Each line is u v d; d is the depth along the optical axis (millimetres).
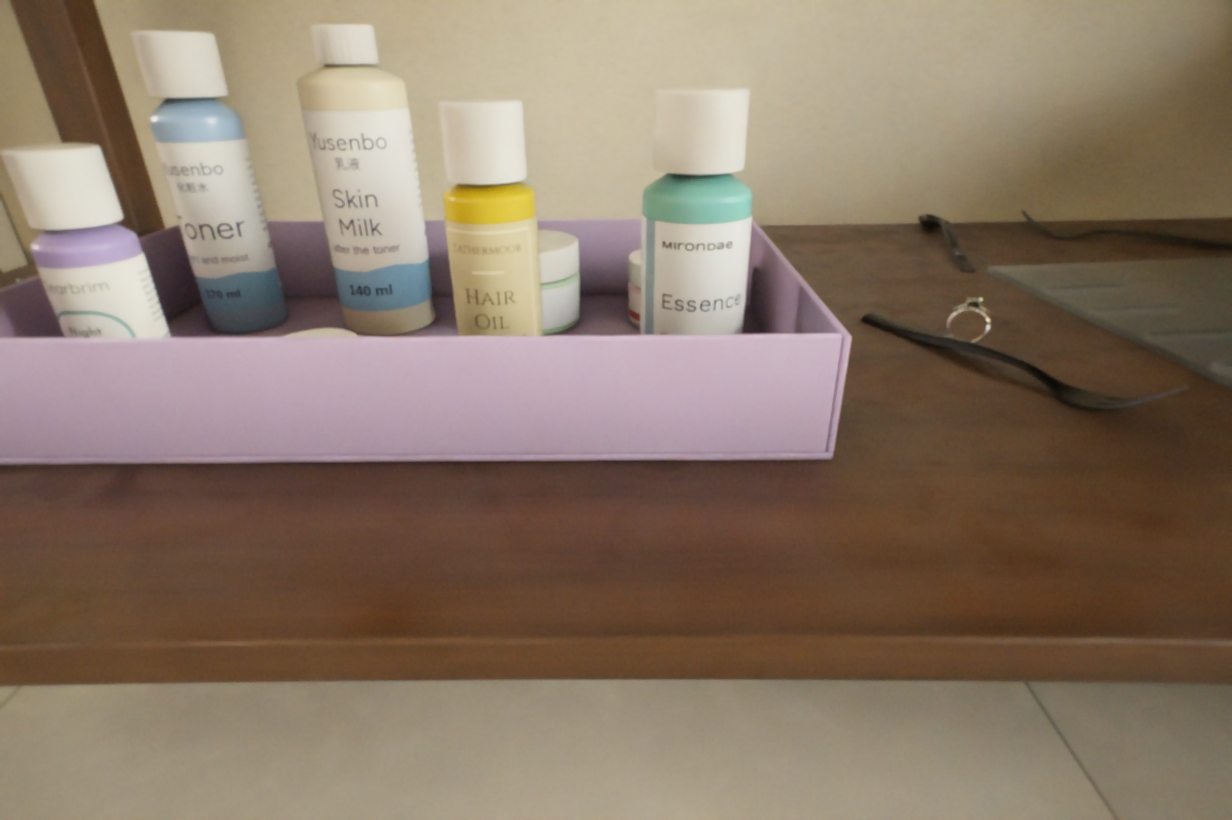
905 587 199
